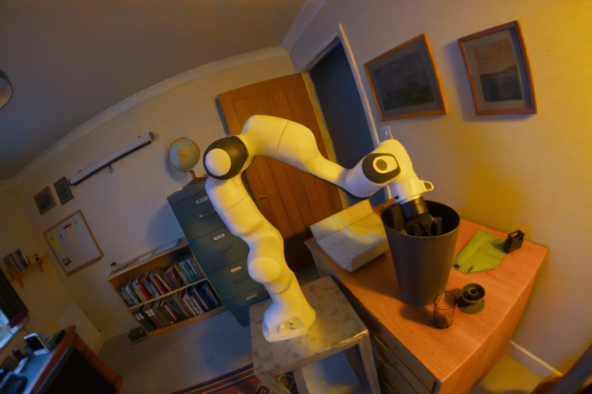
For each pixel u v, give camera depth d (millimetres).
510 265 562
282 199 2163
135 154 1751
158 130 1780
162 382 1303
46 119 931
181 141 1498
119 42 795
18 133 777
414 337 522
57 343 892
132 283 1720
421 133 1020
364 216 1286
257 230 688
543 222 529
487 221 810
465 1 448
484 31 452
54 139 1262
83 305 1784
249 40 1549
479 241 726
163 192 1926
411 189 545
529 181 553
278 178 2106
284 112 1987
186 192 1427
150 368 1460
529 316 632
